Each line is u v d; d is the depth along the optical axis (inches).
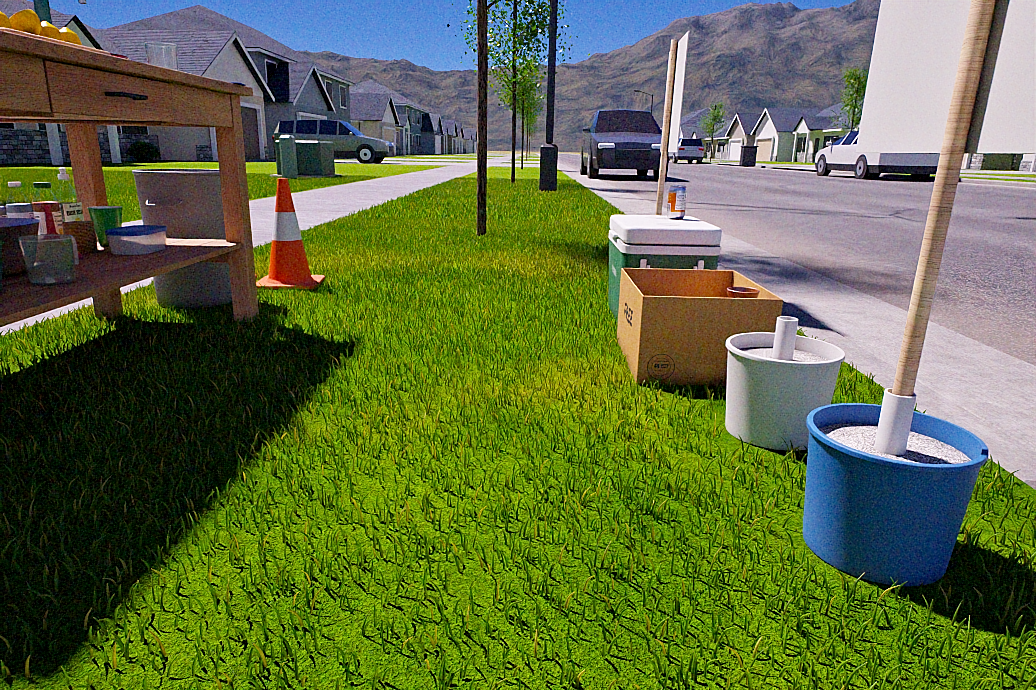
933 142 37.98
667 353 70.11
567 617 35.23
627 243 89.63
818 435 39.46
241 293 92.24
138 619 33.12
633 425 60.16
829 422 44.11
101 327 85.86
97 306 93.38
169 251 81.49
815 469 40.47
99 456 51.61
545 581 36.90
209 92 79.74
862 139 45.34
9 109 49.82
